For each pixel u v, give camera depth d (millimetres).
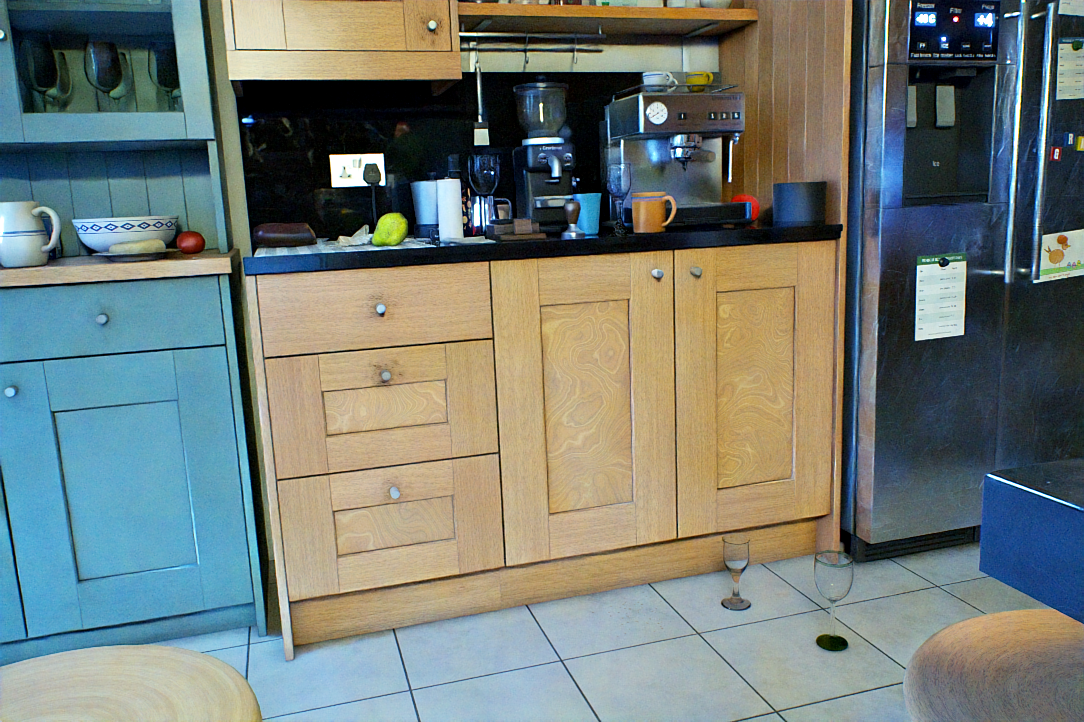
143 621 2061
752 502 2256
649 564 2274
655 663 1894
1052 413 2358
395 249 1861
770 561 2382
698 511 2213
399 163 2441
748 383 2202
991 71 2134
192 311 1916
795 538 2394
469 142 2487
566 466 2094
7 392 1809
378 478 1957
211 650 2032
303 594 1951
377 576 1995
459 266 1930
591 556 2220
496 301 1968
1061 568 259
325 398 1901
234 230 2363
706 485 2207
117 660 732
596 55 2573
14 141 1903
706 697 1759
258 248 2129
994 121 2148
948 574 2266
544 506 2087
